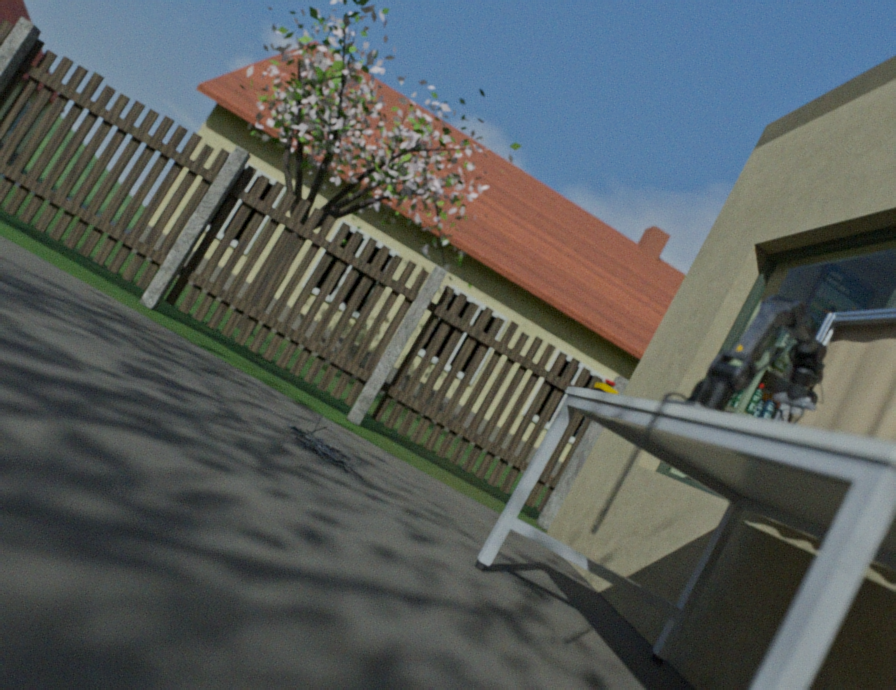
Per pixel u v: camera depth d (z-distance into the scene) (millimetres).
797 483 1473
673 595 2602
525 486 2231
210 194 4254
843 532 911
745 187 4087
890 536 1468
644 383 3918
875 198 2785
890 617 1734
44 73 4198
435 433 4596
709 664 2228
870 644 1745
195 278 4331
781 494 1778
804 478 1368
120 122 4267
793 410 1838
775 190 3686
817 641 882
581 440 4714
